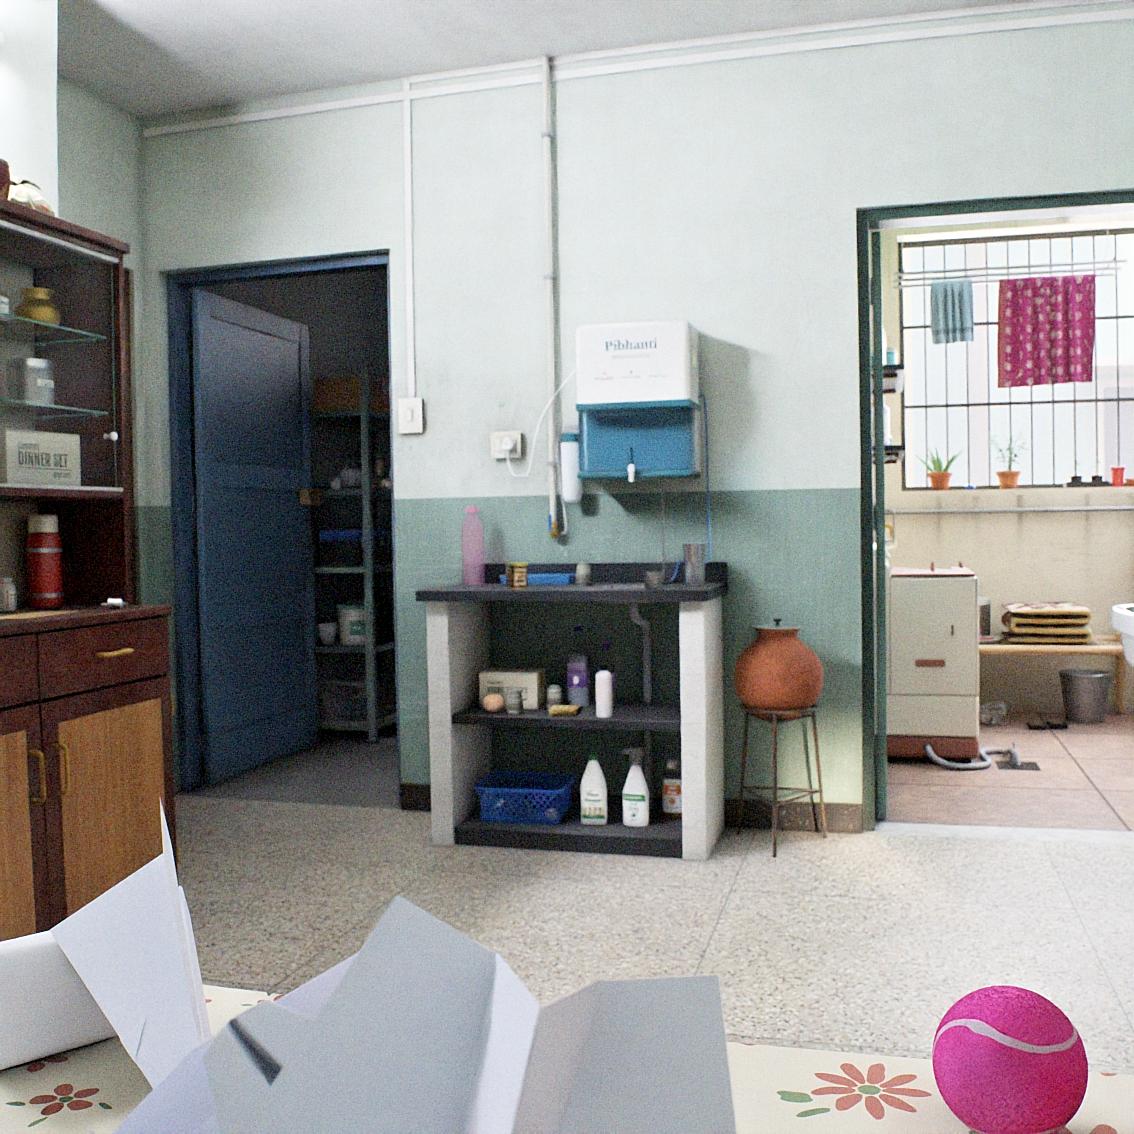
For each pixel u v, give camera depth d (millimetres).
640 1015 294
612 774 3954
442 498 4085
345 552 5550
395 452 4127
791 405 3746
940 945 2713
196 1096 384
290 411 5228
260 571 4966
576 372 3718
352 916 3007
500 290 3998
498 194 3988
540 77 3919
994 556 6040
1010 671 6039
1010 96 3526
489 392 4023
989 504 6037
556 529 3939
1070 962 2577
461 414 4054
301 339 5312
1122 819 3800
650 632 3852
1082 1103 517
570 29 3688
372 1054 284
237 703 4776
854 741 3731
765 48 3711
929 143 3597
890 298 6134
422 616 4122
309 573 5376
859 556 3705
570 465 3856
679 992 298
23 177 3058
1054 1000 2372
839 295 3691
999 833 3679
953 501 6086
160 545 4406
